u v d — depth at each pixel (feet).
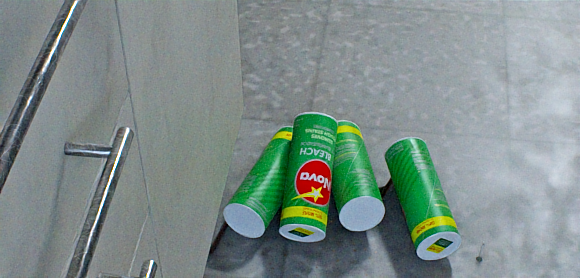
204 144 3.874
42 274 2.143
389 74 5.692
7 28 1.845
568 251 4.730
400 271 4.681
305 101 5.544
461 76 5.668
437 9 6.123
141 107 2.889
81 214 2.398
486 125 5.376
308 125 4.853
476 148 5.252
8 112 1.887
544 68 5.708
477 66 5.729
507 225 4.864
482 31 5.961
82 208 2.402
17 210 1.972
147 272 2.564
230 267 4.723
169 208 3.352
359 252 4.771
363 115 5.453
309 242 4.823
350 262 4.728
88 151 2.226
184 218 3.606
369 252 4.769
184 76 3.425
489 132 5.337
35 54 2.007
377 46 5.874
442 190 4.778
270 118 5.452
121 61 2.643
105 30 2.475
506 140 5.290
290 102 5.540
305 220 4.644
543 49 5.832
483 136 5.316
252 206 4.717
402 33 5.958
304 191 4.705
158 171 3.158
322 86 5.630
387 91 5.589
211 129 3.993
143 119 2.923
